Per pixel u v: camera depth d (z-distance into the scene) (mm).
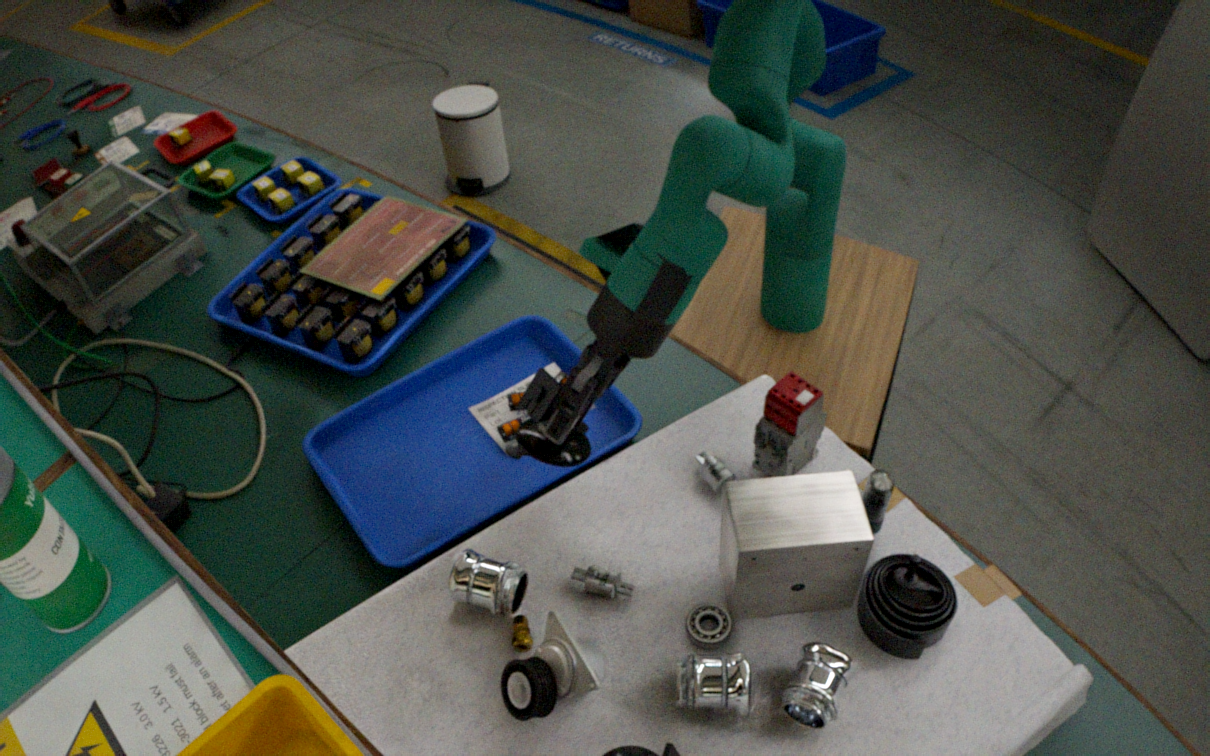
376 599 1074
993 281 2101
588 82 2611
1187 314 1885
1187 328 1911
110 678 721
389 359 1255
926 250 2164
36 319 1434
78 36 3505
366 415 1208
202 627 723
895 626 938
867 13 2681
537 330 1218
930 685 950
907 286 1274
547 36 2769
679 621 1017
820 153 969
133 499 783
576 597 1045
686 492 1073
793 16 654
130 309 1392
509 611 1018
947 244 2165
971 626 966
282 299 1271
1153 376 1939
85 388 1340
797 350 1252
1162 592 1744
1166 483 1831
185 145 1565
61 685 726
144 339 1357
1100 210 1994
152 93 1699
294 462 1214
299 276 1286
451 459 1173
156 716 702
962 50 2543
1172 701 1662
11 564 650
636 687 998
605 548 1062
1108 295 2048
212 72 3018
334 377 1258
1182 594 1735
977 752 907
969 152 2309
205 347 1325
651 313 829
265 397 1265
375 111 2694
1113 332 2002
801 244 1109
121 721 705
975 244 2157
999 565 1824
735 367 1255
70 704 718
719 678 930
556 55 2705
